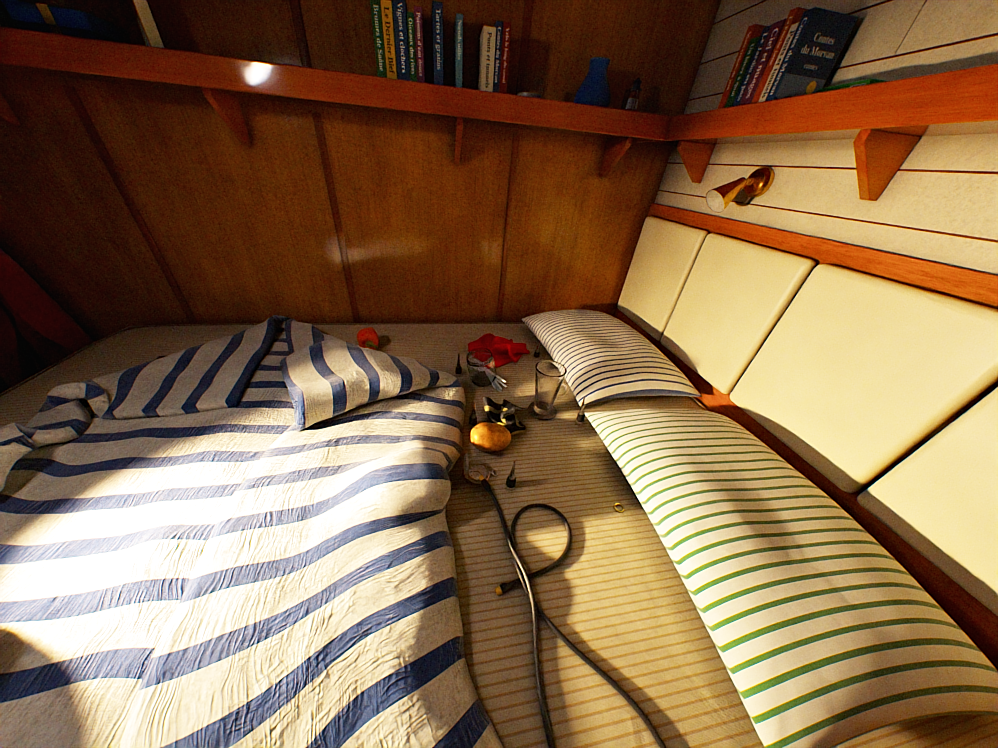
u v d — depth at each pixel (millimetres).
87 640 408
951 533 508
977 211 500
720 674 447
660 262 1136
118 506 559
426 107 818
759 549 477
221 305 1175
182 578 467
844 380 635
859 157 565
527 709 403
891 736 414
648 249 1196
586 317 1177
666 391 924
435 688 383
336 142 958
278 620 421
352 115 928
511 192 1114
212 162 937
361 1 804
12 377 1050
